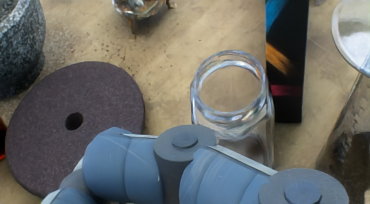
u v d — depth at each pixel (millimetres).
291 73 405
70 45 570
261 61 507
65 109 480
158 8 549
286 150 440
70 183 124
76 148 449
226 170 100
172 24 563
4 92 527
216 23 552
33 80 540
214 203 98
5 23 462
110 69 502
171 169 107
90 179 117
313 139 442
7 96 532
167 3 575
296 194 89
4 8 558
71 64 516
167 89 506
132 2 529
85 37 574
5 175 474
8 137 470
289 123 456
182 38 546
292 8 355
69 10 609
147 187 111
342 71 482
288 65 399
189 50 534
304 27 367
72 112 476
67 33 584
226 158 103
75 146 451
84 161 118
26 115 483
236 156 105
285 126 455
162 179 111
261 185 93
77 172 127
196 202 103
